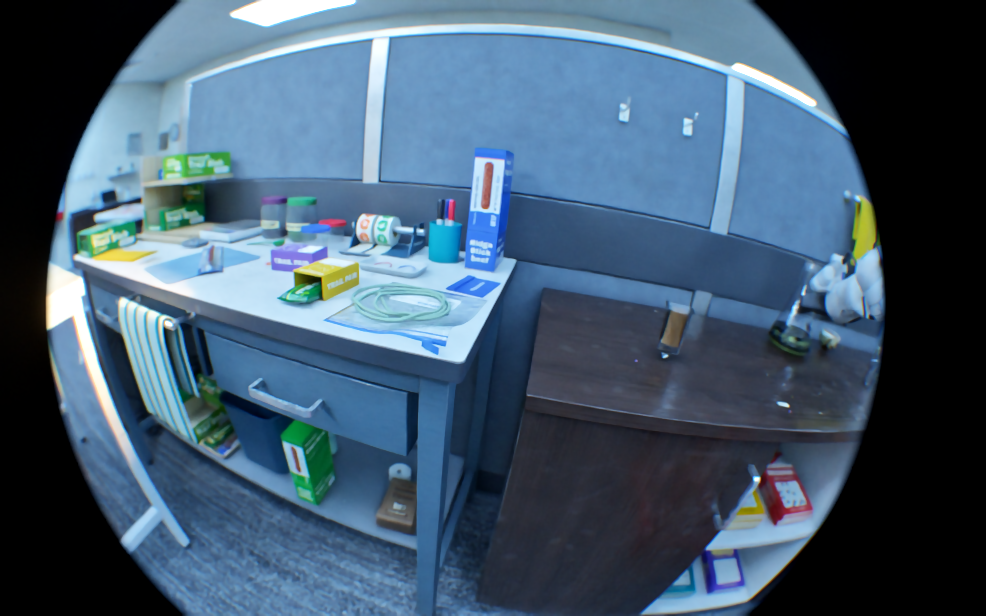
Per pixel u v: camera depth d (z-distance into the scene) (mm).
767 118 607
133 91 3186
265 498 1031
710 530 488
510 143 808
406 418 492
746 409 431
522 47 717
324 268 552
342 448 1095
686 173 724
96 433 980
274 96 899
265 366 535
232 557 775
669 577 555
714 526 483
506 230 880
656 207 771
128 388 1048
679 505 484
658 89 673
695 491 468
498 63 745
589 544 558
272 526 932
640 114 707
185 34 2283
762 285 747
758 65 2155
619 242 820
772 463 721
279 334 461
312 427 825
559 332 649
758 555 664
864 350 674
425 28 745
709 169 704
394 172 900
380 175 914
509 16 2647
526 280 913
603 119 735
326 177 950
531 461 517
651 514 502
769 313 765
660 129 706
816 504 510
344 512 861
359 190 937
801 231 669
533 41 706
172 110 3835
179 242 804
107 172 3279
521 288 924
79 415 1011
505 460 1131
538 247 874
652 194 764
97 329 760
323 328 447
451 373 410
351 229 982
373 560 898
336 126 891
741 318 794
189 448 1138
